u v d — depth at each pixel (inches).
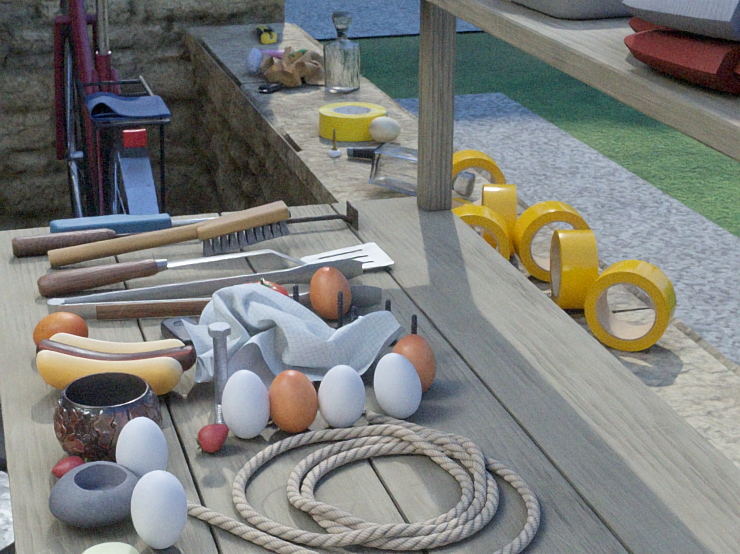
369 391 51.38
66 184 159.64
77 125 158.02
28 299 59.81
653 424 48.95
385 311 52.93
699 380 69.45
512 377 52.57
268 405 47.38
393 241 67.07
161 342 51.10
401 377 48.18
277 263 64.13
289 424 47.47
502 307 59.18
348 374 47.36
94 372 49.68
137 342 55.53
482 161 91.00
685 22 33.81
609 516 43.05
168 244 64.28
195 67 156.84
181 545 41.39
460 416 49.48
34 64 154.31
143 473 43.71
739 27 32.89
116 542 41.53
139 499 40.14
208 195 155.46
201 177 159.77
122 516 41.66
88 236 65.20
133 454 43.47
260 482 44.97
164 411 49.76
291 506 43.55
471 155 91.30
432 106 69.52
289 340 50.92
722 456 46.75
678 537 41.92
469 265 63.98
